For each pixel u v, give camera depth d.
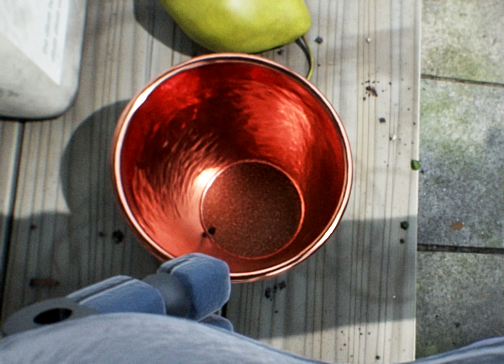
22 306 0.256
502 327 1.210
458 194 1.229
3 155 0.263
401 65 0.310
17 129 0.266
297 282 0.283
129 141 0.182
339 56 0.304
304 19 0.276
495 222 1.239
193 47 0.288
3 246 0.259
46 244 0.261
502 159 1.263
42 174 0.265
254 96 0.213
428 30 1.266
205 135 0.236
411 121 0.307
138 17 0.284
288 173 0.286
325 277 0.286
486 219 1.235
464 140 1.249
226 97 0.212
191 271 0.114
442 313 1.187
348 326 0.285
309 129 0.218
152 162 0.205
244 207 0.281
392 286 0.293
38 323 0.096
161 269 0.116
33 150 0.266
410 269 0.296
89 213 0.267
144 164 0.197
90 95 0.274
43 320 0.097
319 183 0.238
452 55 1.270
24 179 0.263
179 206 0.238
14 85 0.215
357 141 0.299
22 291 0.257
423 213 1.207
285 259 0.188
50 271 0.260
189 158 0.240
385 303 0.291
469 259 1.216
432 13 1.274
